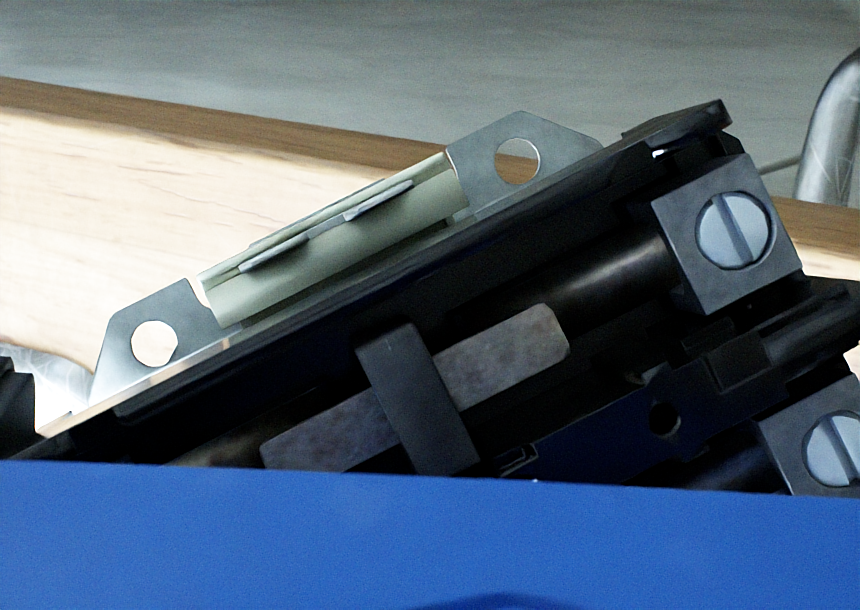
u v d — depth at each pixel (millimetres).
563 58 762
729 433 171
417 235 190
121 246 448
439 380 153
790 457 160
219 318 179
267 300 179
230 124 451
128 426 155
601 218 174
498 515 104
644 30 864
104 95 484
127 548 97
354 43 778
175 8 868
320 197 415
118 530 99
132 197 443
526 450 154
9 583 92
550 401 168
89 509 102
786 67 765
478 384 161
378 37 800
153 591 91
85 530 99
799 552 101
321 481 108
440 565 96
